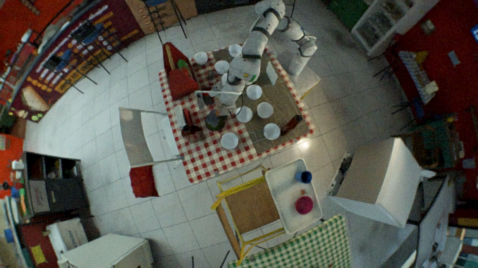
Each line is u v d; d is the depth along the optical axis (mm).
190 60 935
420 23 733
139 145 876
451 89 709
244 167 1574
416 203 1525
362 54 1903
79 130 1585
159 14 1549
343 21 1942
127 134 822
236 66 460
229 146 847
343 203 1336
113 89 1685
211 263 1406
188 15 1795
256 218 950
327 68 1797
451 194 804
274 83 879
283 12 450
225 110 656
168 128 1158
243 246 729
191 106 884
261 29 442
